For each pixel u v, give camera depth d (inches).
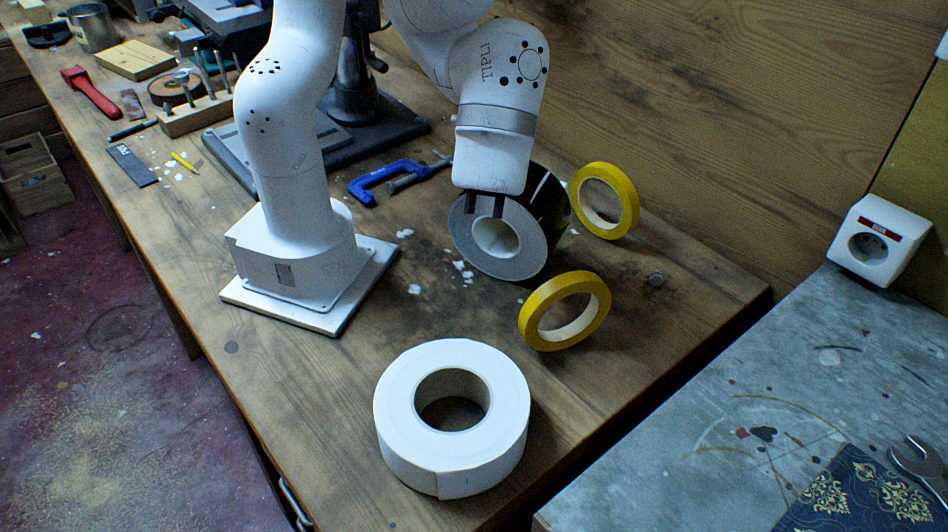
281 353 28.47
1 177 86.79
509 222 29.24
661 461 20.66
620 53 33.04
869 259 26.02
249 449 63.00
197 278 32.08
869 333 24.81
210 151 40.57
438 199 37.14
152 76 48.90
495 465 22.57
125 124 43.54
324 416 26.00
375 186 38.10
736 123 29.44
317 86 26.13
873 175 25.48
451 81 23.80
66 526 56.90
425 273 32.42
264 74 24.00
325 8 26.35
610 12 32.37
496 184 22.69
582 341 29.06
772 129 28.13
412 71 49.68
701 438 21.31
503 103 21.92
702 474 20.32
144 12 50.31
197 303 30.77
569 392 26.94
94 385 68.70
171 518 57.63
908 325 25.15
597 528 18.99
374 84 41.52
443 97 46.49
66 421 65.19
